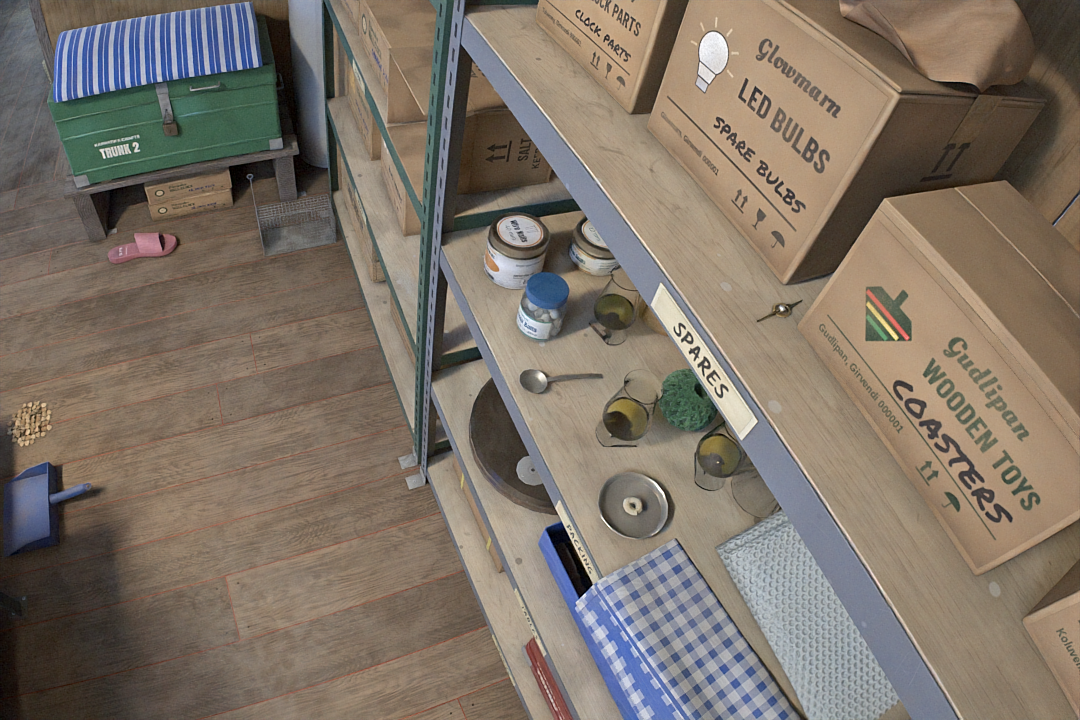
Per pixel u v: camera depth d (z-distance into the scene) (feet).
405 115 4.187
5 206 6.937
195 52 5.891
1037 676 1.063
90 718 3.804
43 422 5.267
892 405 1.364
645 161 1.977
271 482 5.529
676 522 2.706
